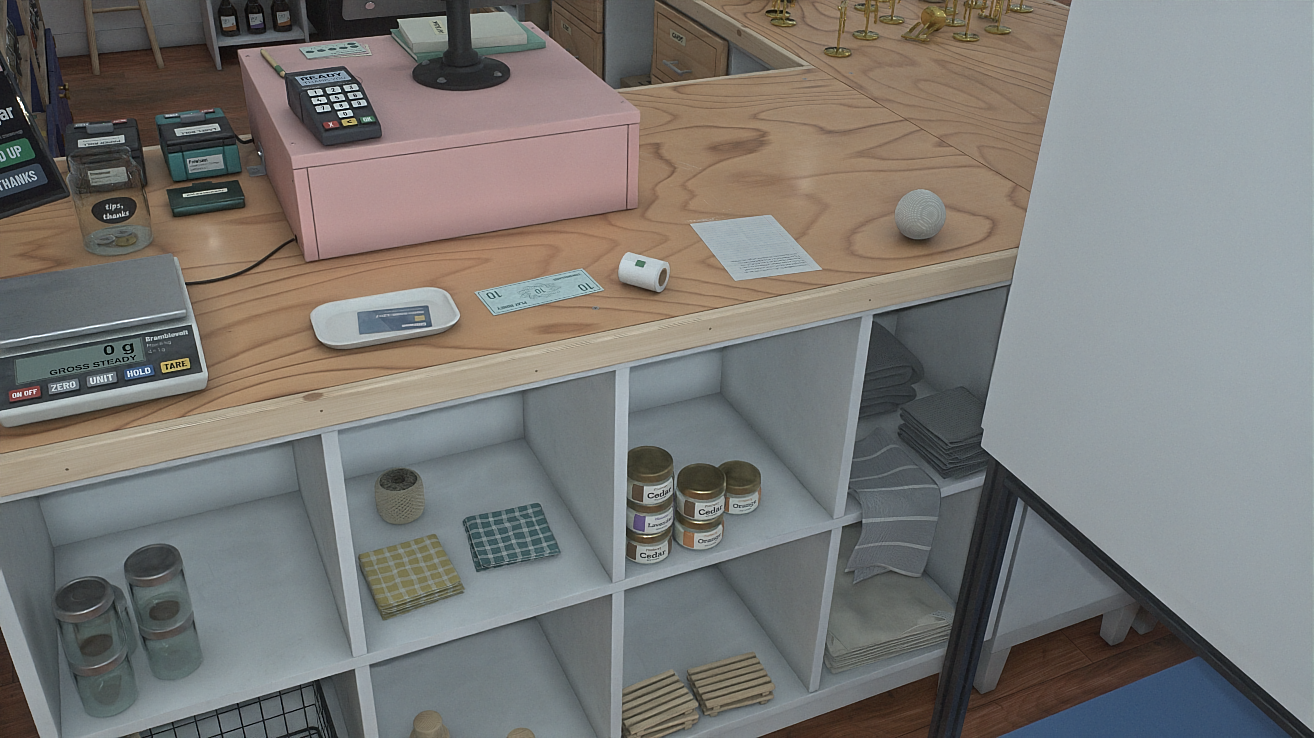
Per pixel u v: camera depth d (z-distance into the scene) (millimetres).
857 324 1625
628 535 1683
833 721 2198
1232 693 1982
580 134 1641
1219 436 1200
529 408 1885
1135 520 1332
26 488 1207
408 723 1914
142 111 4730
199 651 1501
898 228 1671
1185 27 1138
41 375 1250
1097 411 1352
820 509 1817
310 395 1301
